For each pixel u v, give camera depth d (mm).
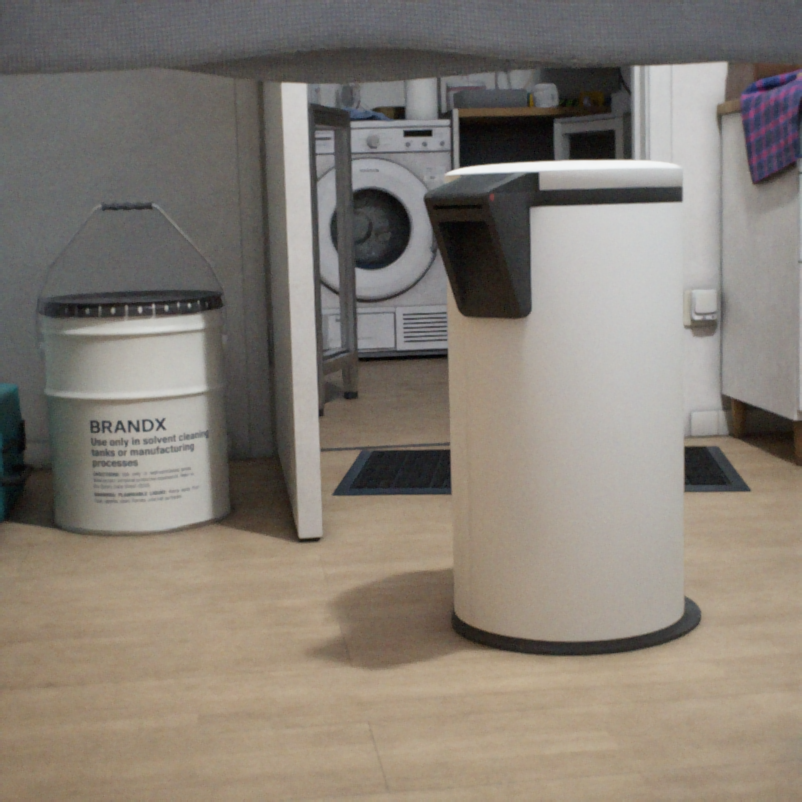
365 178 5003
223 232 3158
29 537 2501
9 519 2653
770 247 2993
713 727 1517
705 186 3281
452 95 5470
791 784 1365
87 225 3119
